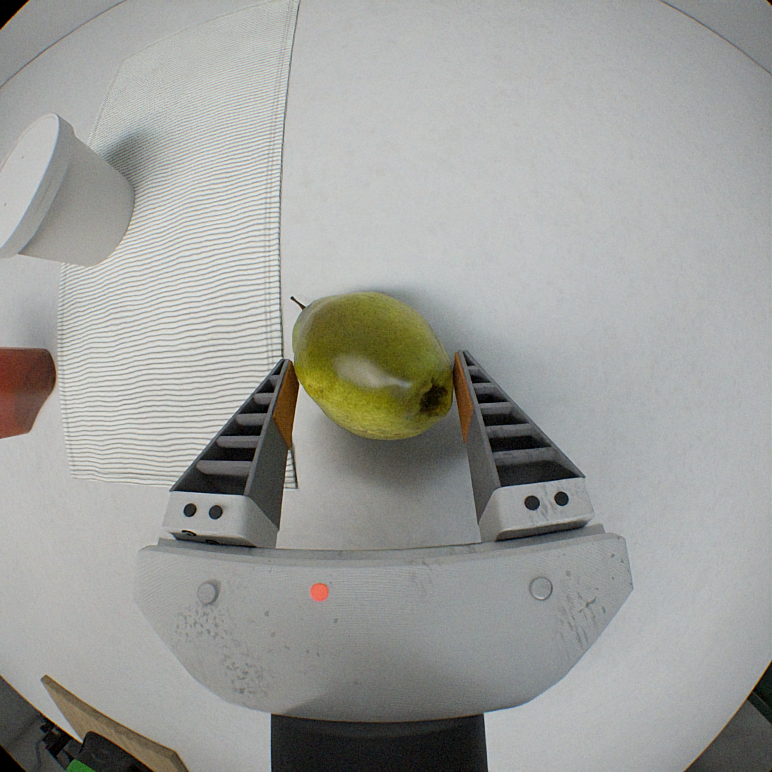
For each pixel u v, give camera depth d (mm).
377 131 181
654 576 193
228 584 71
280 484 119
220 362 187
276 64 175
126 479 192
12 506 202
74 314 187
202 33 172
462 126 180
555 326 186
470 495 192
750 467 188
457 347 188
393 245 185
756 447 187
